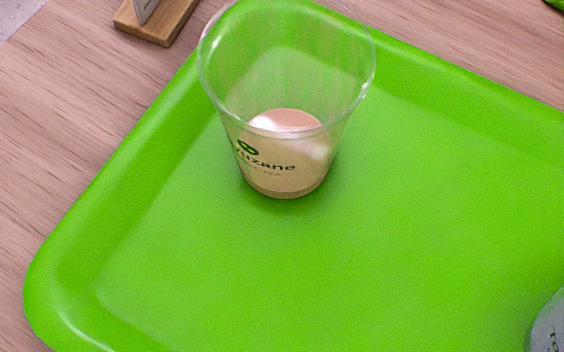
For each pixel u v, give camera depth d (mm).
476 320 405
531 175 450
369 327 403
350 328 402
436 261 422
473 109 462
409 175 449
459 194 443
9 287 415
